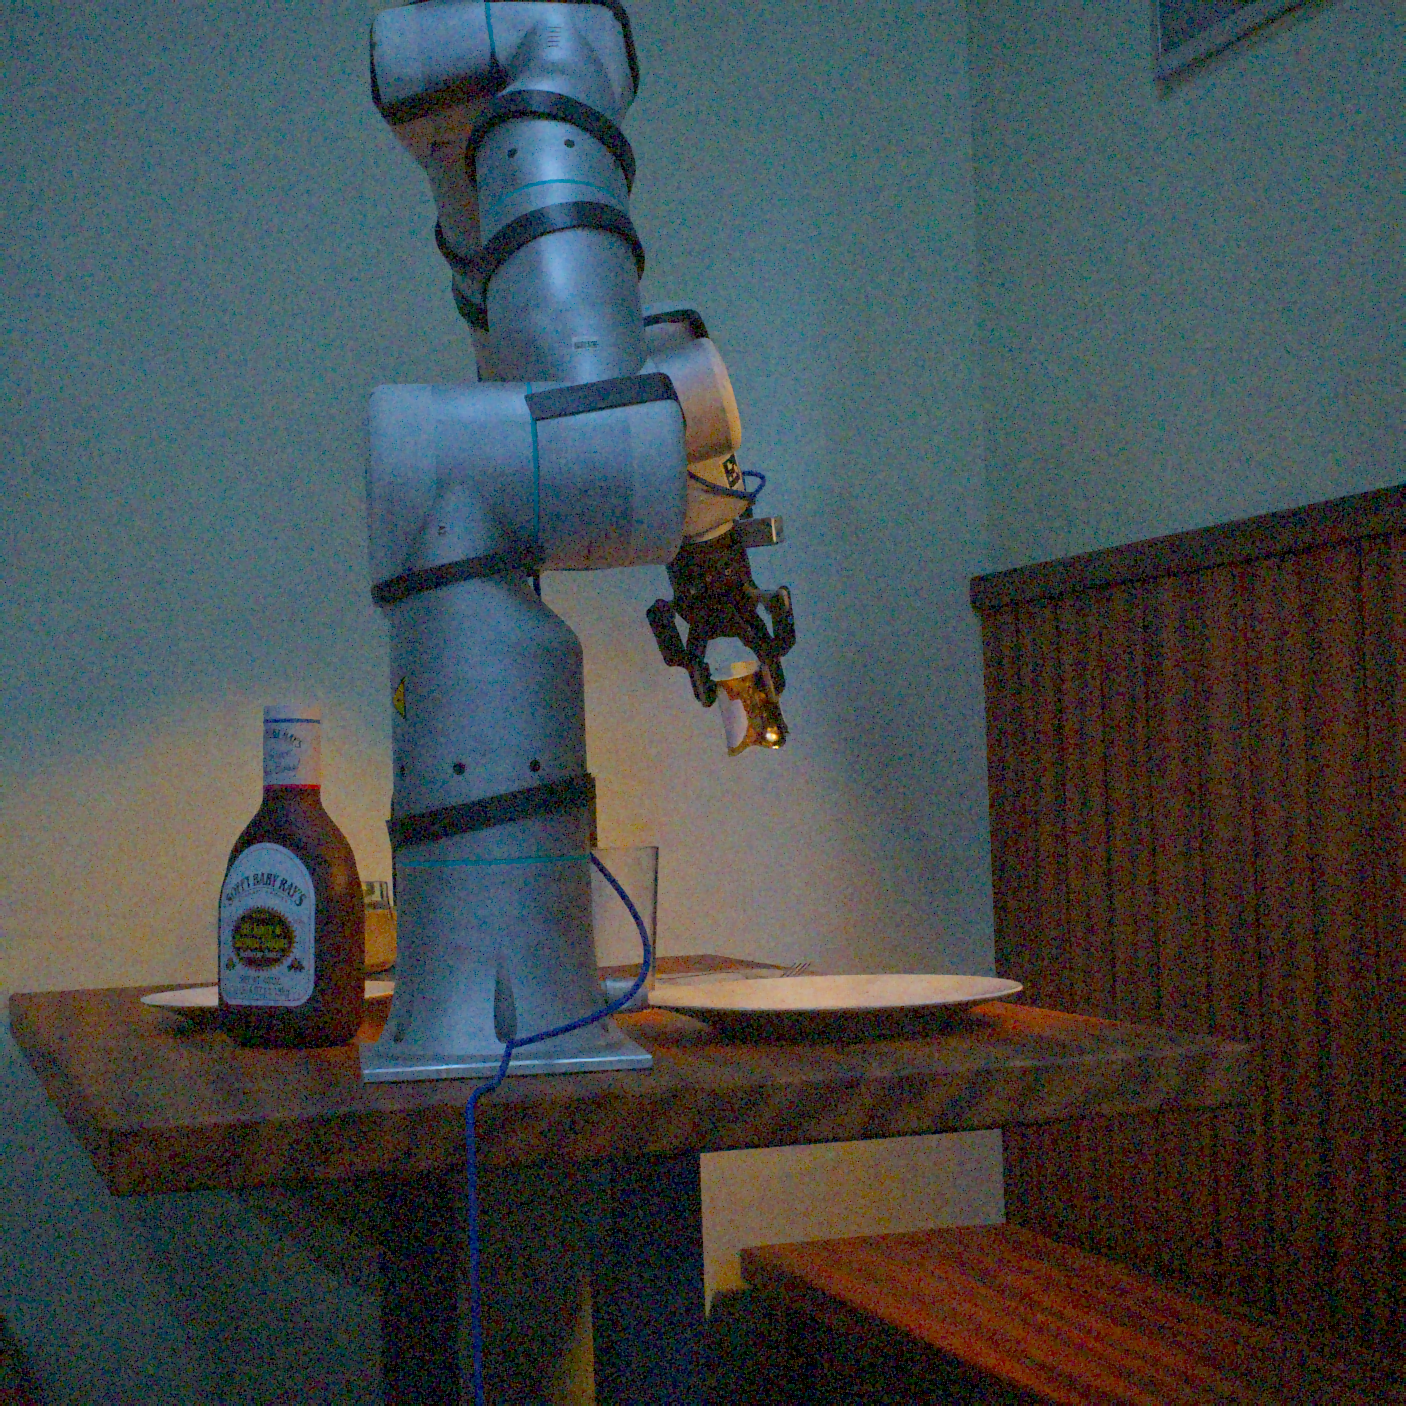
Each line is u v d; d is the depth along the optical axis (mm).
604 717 2676
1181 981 2394
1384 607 2059
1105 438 2543
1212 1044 1617
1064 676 2616
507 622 1611
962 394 2816
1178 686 2387
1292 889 2204
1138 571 2431
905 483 2790
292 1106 1462
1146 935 2460
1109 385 2532
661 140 2725
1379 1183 2085
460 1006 1595
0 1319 2399
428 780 1614
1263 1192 2261
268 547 2579
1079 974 2598
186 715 2546
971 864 2793
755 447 2740
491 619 1608
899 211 2803
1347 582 2110
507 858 1603
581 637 2672
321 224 2610
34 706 2503
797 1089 1528
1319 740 2156
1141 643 2456
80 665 2518
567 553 1651
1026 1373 2035
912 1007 1701
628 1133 1496
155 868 2530
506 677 1608
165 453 2552
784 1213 2710
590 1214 1685
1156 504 2445
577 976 1624
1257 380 2263
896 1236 2665
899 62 2812
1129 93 2479
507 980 1598
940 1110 1555
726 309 2738
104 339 2540
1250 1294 2287
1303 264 2187
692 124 2736
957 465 2810
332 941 1800
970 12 2828
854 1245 2622
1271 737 2231
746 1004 1891
